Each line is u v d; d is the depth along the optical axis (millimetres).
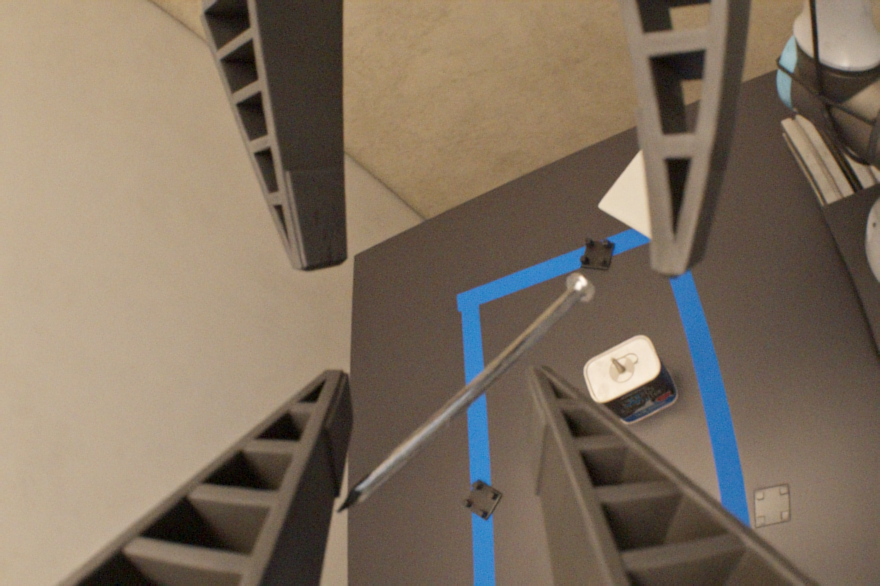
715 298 536
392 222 1286
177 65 829
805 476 395
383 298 876
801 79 330
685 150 61
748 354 487
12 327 479
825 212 435
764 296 497
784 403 440
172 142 778
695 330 539
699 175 61
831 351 422
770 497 408
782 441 426
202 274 759
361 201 1201
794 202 505
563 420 89
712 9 51
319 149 127
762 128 563
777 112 553
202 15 124
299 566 70
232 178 875
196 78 863
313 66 123
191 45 873
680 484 68
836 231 421
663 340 560
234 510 71
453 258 816
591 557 59
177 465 616
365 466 754
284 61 116
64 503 465
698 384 513
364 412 799
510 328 701
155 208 716
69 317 551
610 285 632
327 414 97
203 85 875
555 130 1148
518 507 586
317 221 126
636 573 54
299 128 122
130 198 681
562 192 737
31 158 548
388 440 748
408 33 926
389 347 823
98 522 492
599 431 90
